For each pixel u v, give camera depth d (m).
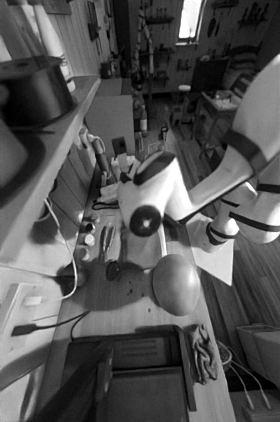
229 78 3.054
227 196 0.481
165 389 0.285
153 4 2.571
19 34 0.340
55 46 0.278
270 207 0.351
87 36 0.850
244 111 0.188
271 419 0.562
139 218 0.195
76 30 0.687
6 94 0.136
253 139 0.183
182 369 0.305
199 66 3.081
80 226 0.620
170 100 3.646
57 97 0.237
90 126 0.740
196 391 0.337
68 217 0.534
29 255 0.339
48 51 0.276
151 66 2.437
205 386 0.341
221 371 0.354
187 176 1.929
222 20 2.775
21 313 0.280
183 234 0.577
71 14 0.638
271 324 0.995
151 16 2.618
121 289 0.470
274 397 0.699
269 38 2.884
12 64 0.235
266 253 1.283
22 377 0.305
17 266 0.305
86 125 0.763
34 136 0.209
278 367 0.665
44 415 0.134
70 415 0.148
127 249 0.526
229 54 3.140
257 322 1.006
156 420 0.263
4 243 0.112
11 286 0.284
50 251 0.417
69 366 0.328
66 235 0.510
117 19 2.156
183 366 0.301
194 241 0.740
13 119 0.219
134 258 0.504
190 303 0.260
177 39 2.946
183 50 3.076
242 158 0.205
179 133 2.627
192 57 3.188
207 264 0.670
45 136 0.214
